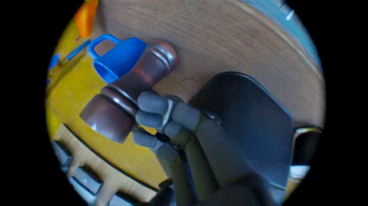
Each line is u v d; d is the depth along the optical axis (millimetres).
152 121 65
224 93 134
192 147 57
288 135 133
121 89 96
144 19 141
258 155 101
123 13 143
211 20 109
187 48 156
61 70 408
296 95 125
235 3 84
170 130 67
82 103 423
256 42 105
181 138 65
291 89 123
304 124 153
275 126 127
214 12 100
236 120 110
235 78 143
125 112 95
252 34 100
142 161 402
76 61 492
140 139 65
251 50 115
